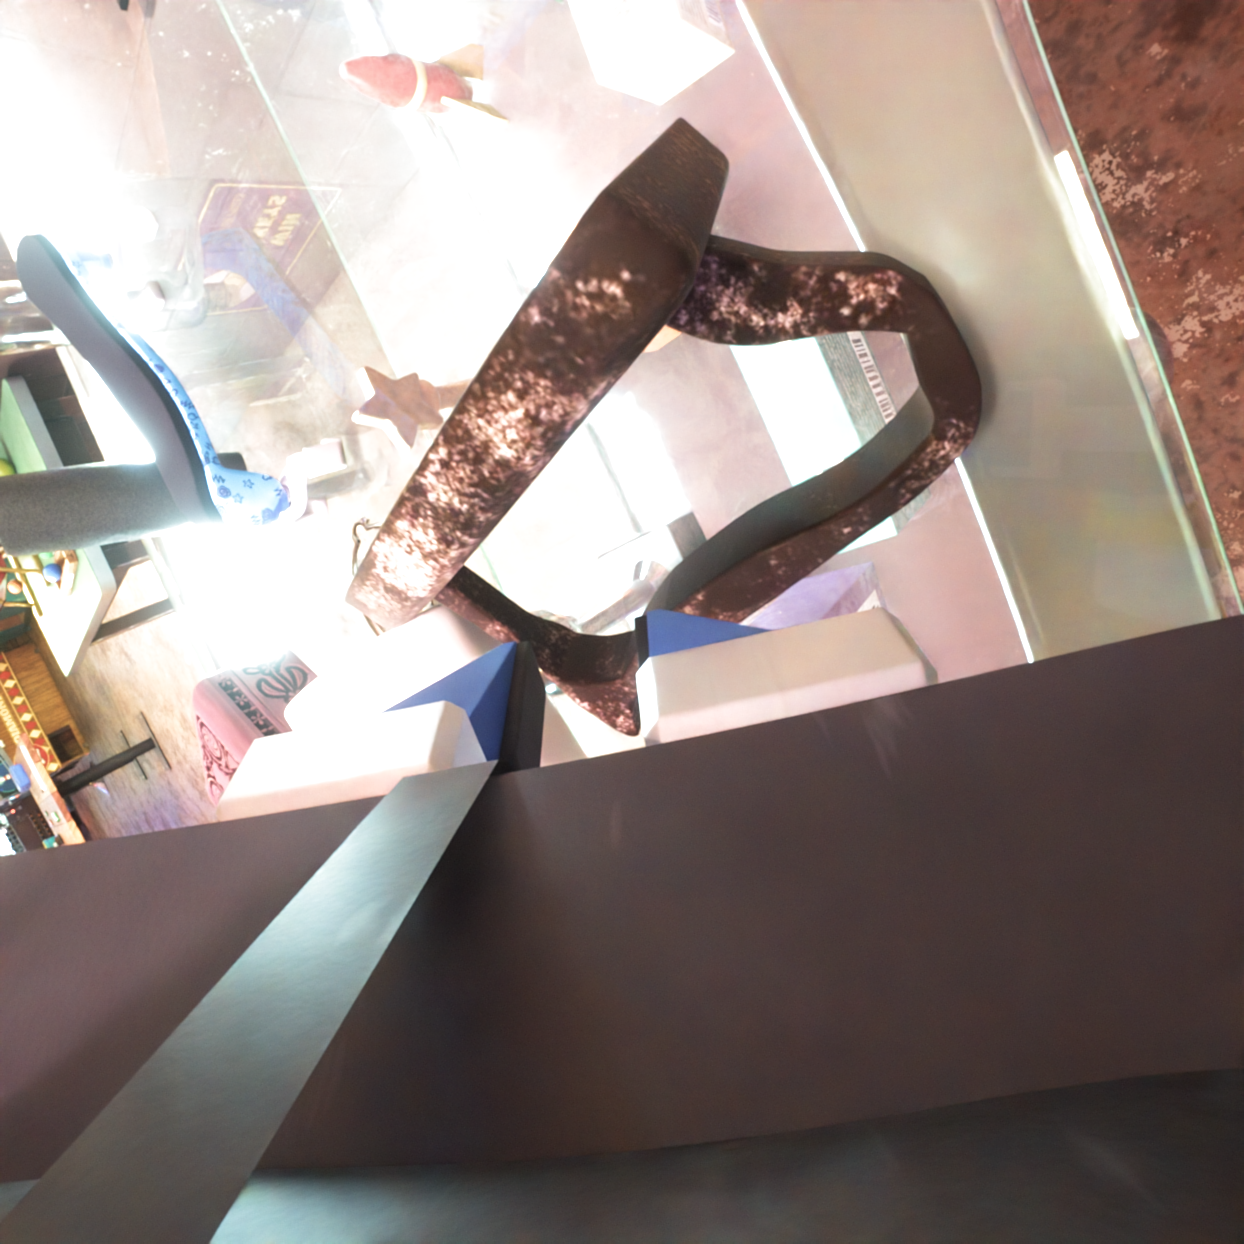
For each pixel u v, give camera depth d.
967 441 0.128
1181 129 0.683
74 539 0.293
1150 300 0.749
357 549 0.307
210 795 0.398
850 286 0.119
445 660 0.215
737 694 0.056
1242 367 0.722
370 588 0.164
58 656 1.898
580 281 0.092
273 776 0.063
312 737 0.067
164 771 4.689
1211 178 0.683
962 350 0.118
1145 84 0.687
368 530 0.296
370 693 0.209
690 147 0.131
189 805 4.582
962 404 0.124
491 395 0.108
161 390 0.272
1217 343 0.727
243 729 0.341
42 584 1.686
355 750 0.064
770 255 0.124
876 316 0.122
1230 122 0.663
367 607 0.181
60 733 6.883
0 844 9.003
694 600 0.175
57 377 1.400
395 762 0.060
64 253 0.286
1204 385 0.747
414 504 0.130
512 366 0.103
